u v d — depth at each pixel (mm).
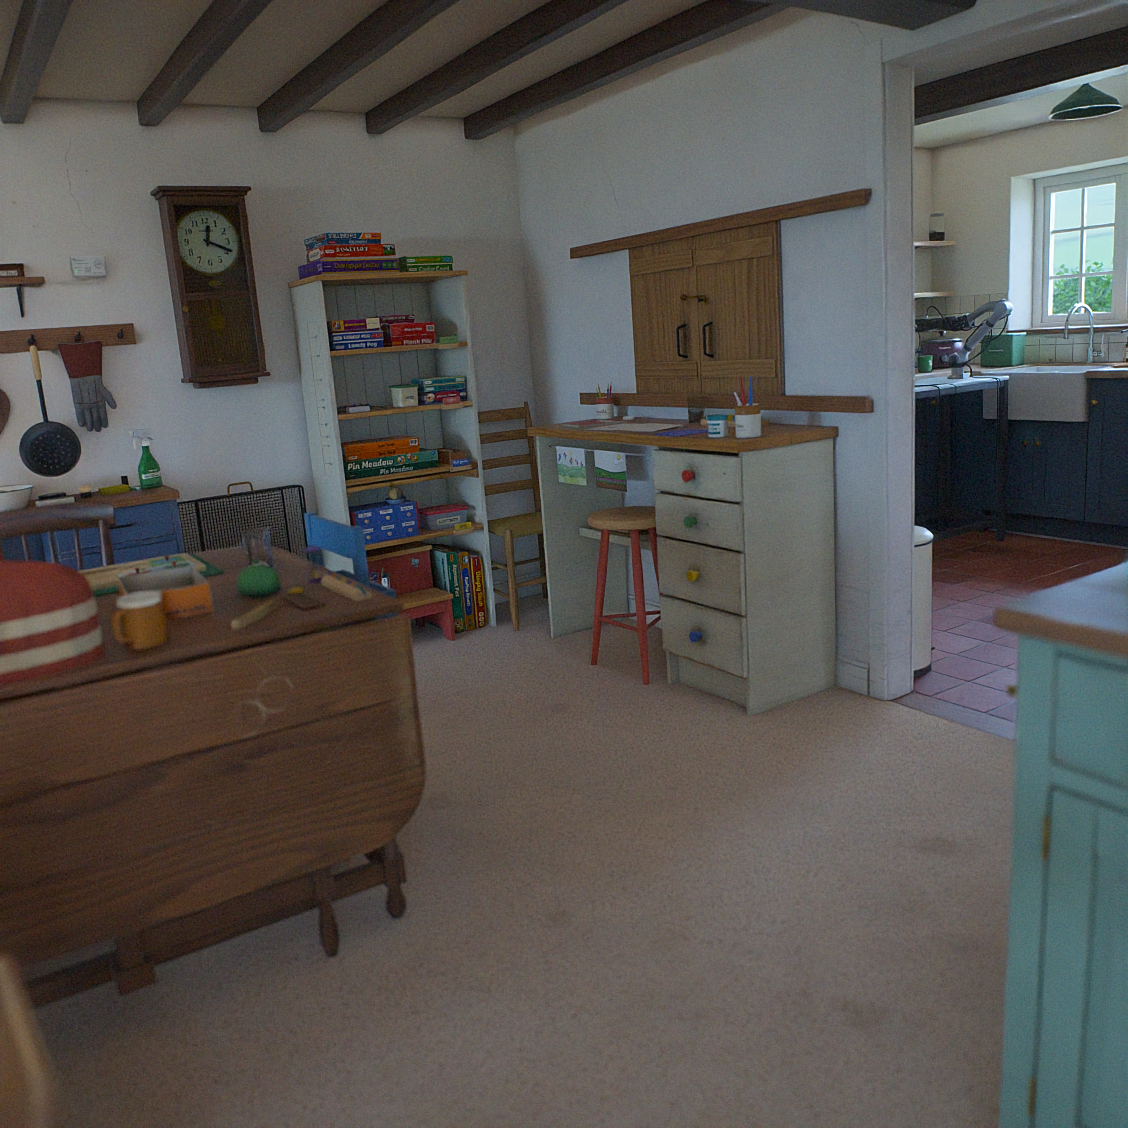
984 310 5102
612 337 4226
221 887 1908
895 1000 1847
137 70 3332
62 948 1764
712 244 3570
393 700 2051
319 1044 1843
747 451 3077
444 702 3586
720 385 3669
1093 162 5336
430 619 4466
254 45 3173
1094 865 1218
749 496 3108
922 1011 1811
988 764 2779
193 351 3845
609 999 1914
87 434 3806
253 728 1898
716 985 1931
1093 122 5289
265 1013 1942
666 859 2410
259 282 4070
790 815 2580
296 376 4210
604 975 1987
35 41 2682
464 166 4478
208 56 2964
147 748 1796
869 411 3107
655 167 3799
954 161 6028
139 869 1819
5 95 3267
